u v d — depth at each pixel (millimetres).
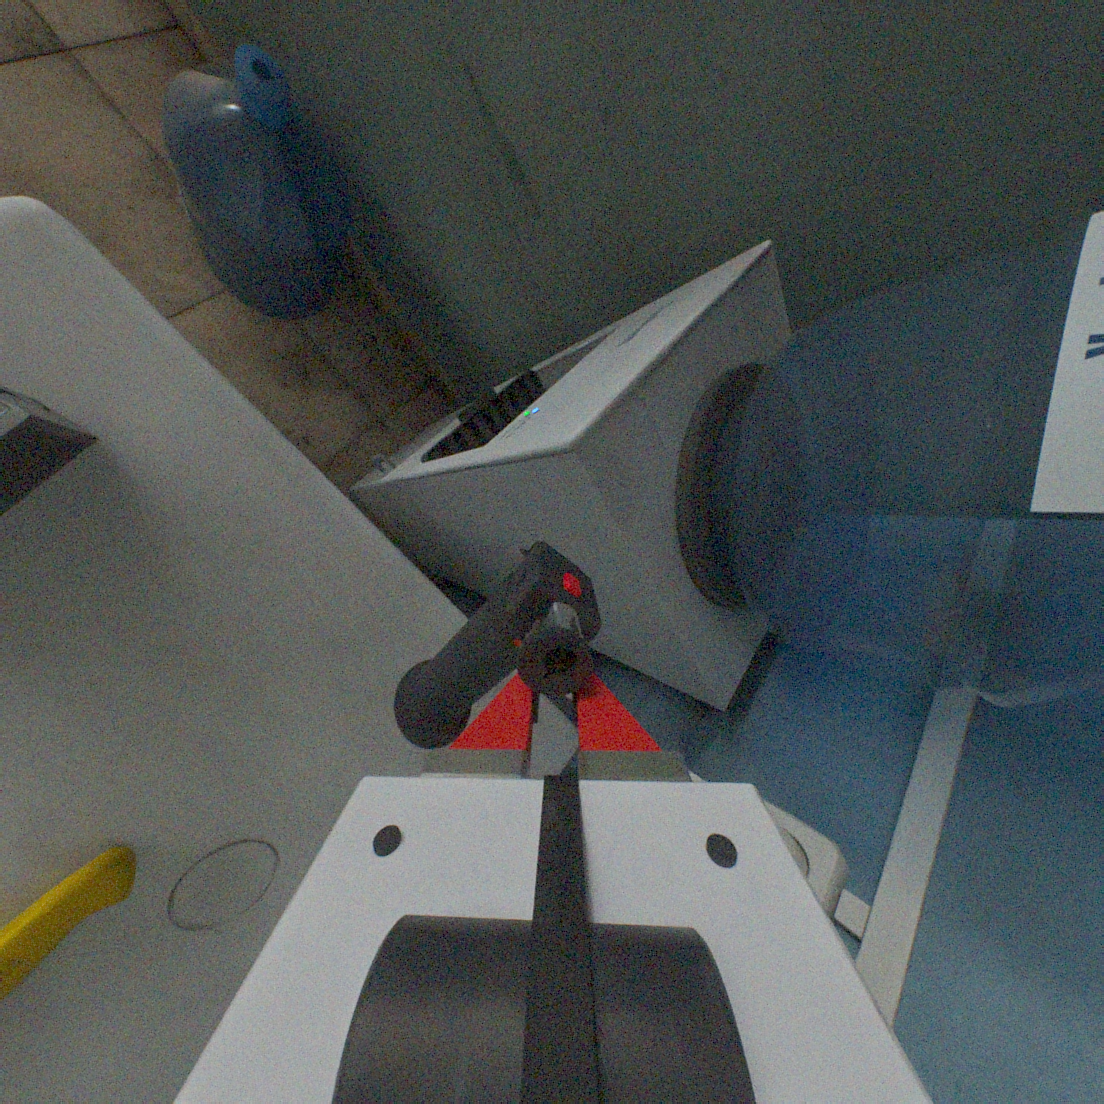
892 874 299
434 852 80
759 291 333
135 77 734
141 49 735
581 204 514
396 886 74
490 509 397
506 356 842
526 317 722
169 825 231
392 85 566
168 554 218
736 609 350
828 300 420
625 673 599
